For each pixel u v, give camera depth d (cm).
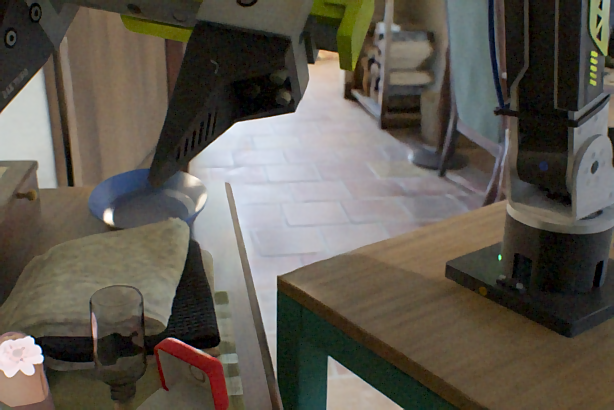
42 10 31.4
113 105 249.9
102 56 237.9
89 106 228.6
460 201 327.9
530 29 60.2
